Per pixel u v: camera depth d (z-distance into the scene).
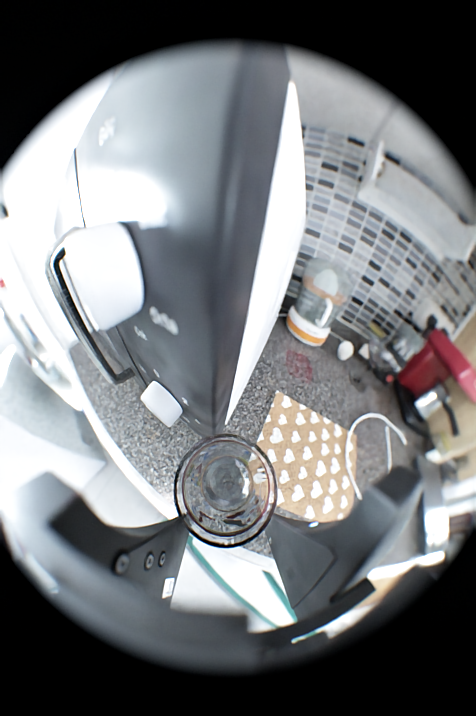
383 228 0.173
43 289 0.131
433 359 0.157
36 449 0.190
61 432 0.374
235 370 0.085
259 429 0.197
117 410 0.175
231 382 0.088
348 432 0.196
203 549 0.325
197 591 0.051
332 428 0.201
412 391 0.238
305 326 0.326
